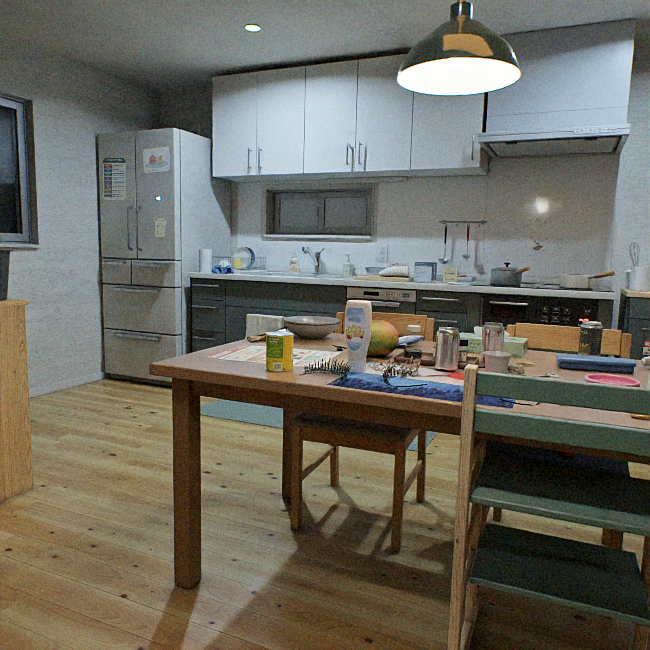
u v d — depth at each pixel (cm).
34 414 339.7
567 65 311.6
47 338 384.8
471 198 375.0
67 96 384.3
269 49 357.3
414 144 351.9
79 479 247.8
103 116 414.4
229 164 407.5
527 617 161.2
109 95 418.0
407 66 150.1
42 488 237.8
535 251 362.7
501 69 162.3
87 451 281.4
